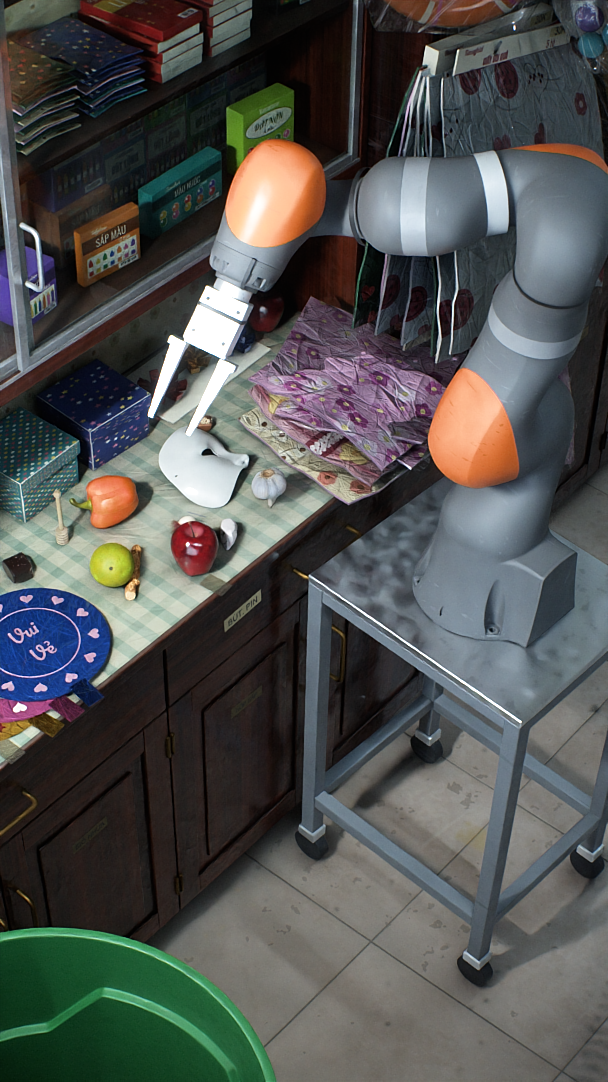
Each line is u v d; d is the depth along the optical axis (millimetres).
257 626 2986
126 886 3072
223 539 2874
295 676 3208
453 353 2852
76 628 2730
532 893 3426
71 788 2761
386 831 3533
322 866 3470
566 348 2480
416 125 2731
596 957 3318
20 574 2802
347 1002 3246
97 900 3011
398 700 3623
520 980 3281
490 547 2754
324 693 3144
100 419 2961
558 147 2361
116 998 2504
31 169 2429
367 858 3485
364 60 2864
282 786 3382
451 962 3311
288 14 2769
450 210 2324
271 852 3493
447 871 3464
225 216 2406
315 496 2969
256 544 2886
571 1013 3228
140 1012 2504
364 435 2933
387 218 2338
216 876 3342
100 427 2952
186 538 2784
